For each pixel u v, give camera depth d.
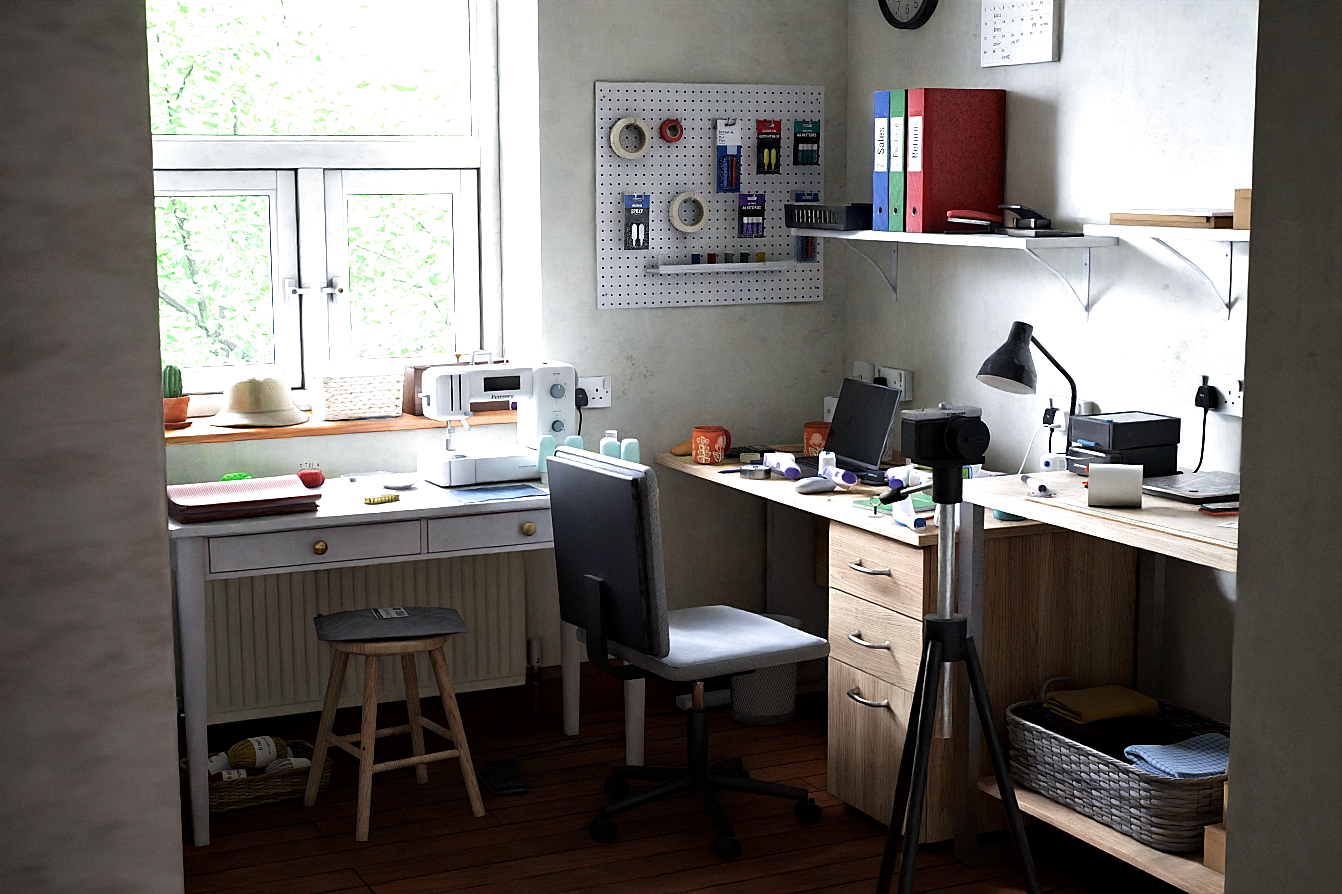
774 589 5.502
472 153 5.400
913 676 4.247
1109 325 4.550
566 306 5.260
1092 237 4.464
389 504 4.513
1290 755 1.271
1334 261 1.206
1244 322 4.137
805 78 5.491
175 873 0.274
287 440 4.969
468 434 5.184
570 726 5.212
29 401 0.258
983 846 4.265
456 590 5.121
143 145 0.259
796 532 5.510
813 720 5.351
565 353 5.277
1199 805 3.710
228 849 4.352
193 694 4.315
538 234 5.209
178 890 0.275
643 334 5.372
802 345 5.600
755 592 5.638
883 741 4.382
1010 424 4.938
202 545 4.276
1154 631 4.352
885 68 5.364
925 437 2.697
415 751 4.779
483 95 5.392
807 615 5.562
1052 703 4.179
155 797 0.272
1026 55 4.738
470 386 4.767
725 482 4.975
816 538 5.532
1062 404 4.680
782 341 5.569
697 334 5.446
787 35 5.448
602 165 5.229
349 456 5.047
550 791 4.747
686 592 5.538
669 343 5.411
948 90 4.766
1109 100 4.495
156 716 0.270
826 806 4.627
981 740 4.310
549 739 5.182
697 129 5.339
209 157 5.085
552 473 4.408
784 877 4.163
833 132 5.553
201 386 5.169
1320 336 1.221
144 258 0.261
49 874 0.268
